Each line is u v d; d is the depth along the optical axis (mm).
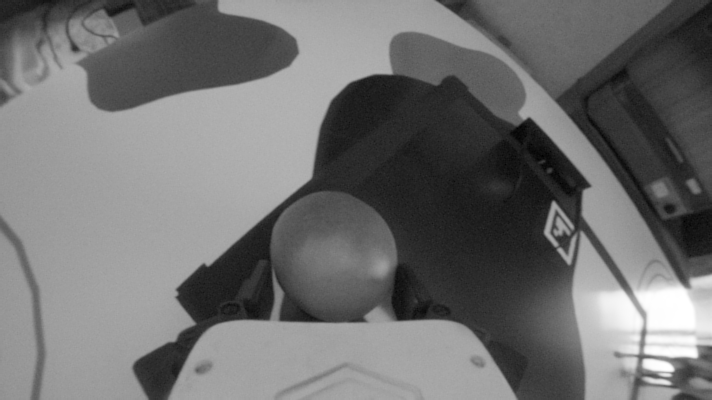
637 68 504
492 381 57
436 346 70
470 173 266
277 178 209
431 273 213
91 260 143
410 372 60
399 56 316
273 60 257
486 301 216
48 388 100
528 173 300
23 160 144
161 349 77
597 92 511
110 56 208
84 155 166
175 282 159
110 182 167
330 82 263
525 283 236
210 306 160
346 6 342
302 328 76
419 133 267
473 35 425
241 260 178
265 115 228
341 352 67
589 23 553
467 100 318
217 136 208
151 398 57
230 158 204
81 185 157
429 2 438
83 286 134
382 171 237
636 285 307
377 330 77
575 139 395
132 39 224
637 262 331
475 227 242
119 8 384
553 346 217
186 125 204
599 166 396
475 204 253
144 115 196
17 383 92
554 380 203
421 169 249
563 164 288
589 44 594
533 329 219
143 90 204
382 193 228
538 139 292
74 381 109
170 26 245
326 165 224
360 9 348
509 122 331
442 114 290
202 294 162
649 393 233
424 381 57
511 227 256
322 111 245
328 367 61
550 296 239
